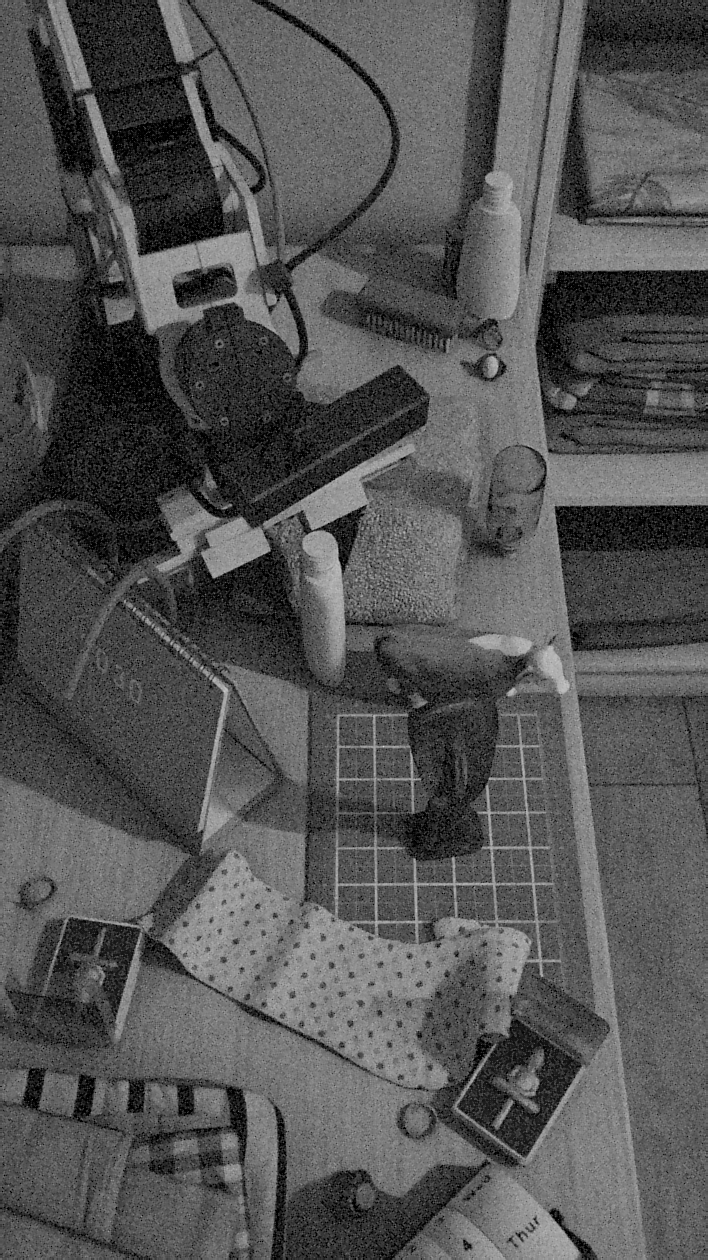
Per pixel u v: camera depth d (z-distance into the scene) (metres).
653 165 1.258
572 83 1.055
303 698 0.875
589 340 1.403
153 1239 0.585
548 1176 0.694
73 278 1.136
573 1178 0.694
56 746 0.853
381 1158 0.700
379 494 0.920
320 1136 0.706
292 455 0.663
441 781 0.724
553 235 1.234
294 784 0.836
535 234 1.163
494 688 0.820
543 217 1.148
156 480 0.854
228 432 0.677
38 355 1.077
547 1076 0.711
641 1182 1.529
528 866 0.799
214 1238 0.585
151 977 0.759
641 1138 1.558
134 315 0.734
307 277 1.137
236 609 0.904
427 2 0.997
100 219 0.711
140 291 0.679
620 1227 0.679
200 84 0.723
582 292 1.444
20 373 0.888
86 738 0.844
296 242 1.188
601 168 1.248
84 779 0.838
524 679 0.821
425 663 0.816
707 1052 1.619
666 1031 1.635
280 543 0.897
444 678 0.818
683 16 1.416
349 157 1.113
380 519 0.899
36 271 1.141
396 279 1.135
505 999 0.714
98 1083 0.681
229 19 1.008
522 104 1.051
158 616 0.721
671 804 1.826
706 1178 1.531
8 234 1.180
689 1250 1.486
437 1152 0.701
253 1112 0.668
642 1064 1.610
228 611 0.919
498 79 1.052
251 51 1.031
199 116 0.707
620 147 1.279
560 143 1.089
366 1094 0.720
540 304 1.252
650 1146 1.553
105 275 0.930
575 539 1.853
